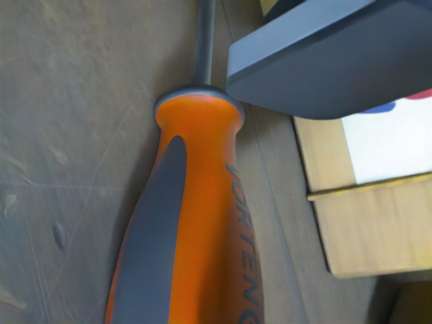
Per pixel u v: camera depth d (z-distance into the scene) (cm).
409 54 8.4
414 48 8.2
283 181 20.5
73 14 12.8
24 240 10.5
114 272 11.2
